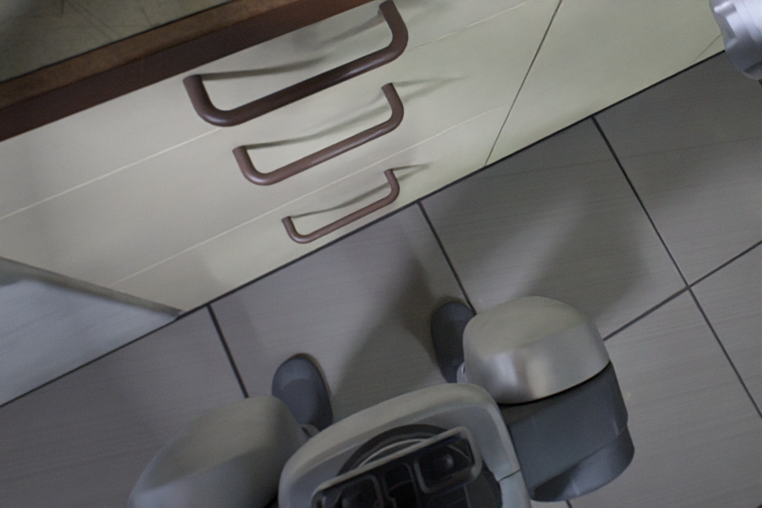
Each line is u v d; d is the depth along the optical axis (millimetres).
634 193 1324
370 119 672
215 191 633
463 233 1234
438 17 541
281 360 1111
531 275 1234
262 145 592
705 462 1192
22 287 625
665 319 1257
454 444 409
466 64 671
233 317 1117
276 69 482
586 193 1303
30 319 714
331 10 393
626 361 1219
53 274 664
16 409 1021
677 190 1342
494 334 564
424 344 1162
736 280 1308
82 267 634
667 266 1289
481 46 647
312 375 1095
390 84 611
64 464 1012
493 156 1134
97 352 990
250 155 599
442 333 1149
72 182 478
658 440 1188
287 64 484
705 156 1377
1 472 994
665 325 1253
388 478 384
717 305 1285
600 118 1358
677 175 1352
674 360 1237
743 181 1376
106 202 535
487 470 423
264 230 833
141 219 603
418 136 808
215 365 1090
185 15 352
